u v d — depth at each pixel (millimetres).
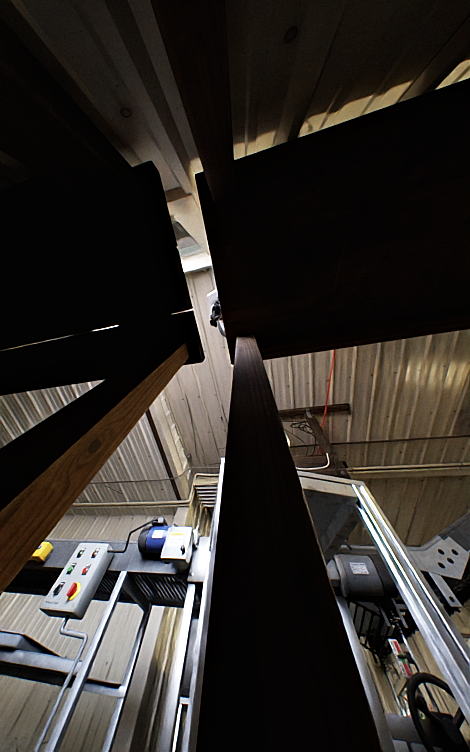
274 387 2295
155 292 418
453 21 247
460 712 562
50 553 1232
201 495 2860
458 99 318
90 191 296
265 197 396
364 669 677
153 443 2418
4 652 912
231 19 201
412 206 377
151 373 284
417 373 2040
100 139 244
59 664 846
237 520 101
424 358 1962
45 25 178
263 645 64
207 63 162
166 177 423
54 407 2421
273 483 115
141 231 374
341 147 355
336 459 1629
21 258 420
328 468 1569
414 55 275
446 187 361
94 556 1075
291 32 222
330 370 2129
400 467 2507
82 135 213
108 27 175
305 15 210
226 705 56
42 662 861
